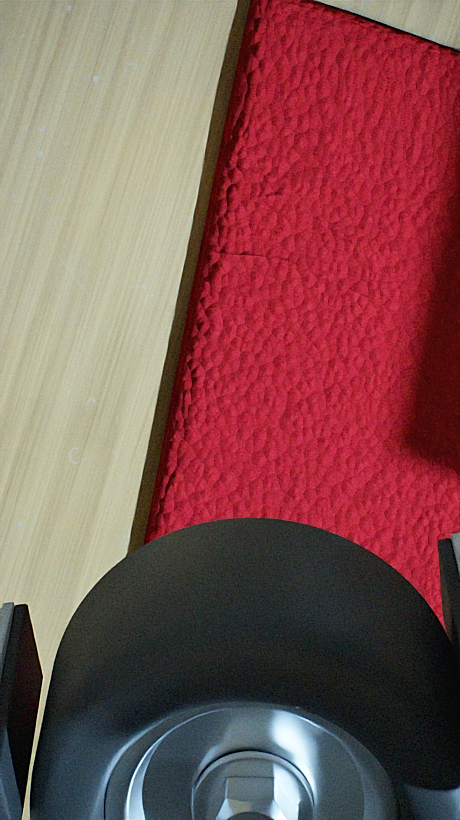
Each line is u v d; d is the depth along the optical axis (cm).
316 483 35.2
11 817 17.8
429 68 34.0
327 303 34.4
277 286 34.1
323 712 17.2
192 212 33.9
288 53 33.3
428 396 35.3
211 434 34.5
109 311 34.0
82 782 17.9
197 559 18.1
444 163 34.4
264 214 33.8
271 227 33.9
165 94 33.3
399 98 33.9
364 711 17.1
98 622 18.3
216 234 33.7
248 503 34.9
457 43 34.2
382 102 33.8
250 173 33.6
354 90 33.6
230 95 33.5
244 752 18.5
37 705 20.1
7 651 19.4
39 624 35.0
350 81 33.6
